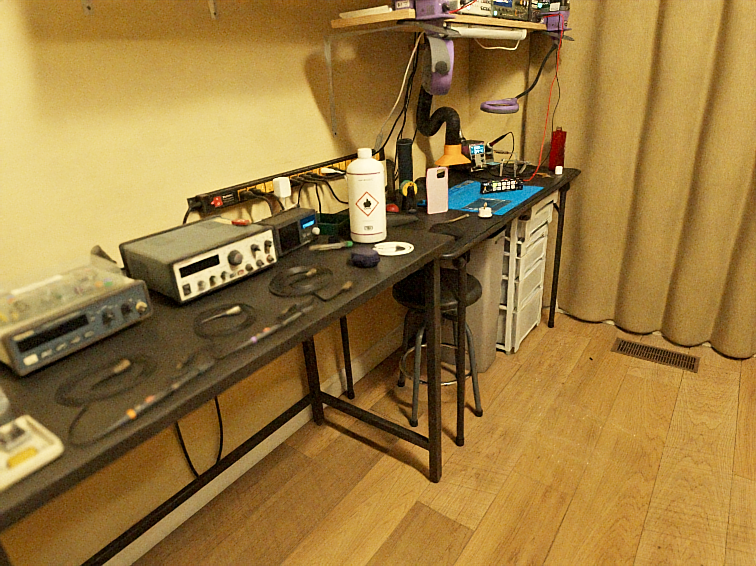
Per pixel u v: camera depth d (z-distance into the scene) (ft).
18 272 3.128
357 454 5.292
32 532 3.506
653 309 6.920
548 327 7.559
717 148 5.712
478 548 4.156
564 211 6.777
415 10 3.790
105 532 3.991
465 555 4.103
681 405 5.682
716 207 5.926
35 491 1.628
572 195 7.155
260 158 4.558
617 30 5.921
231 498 4.827
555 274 7.162
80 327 2.442
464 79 7.411
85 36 3.172
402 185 5.146
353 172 3.587
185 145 3.915
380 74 5.750
